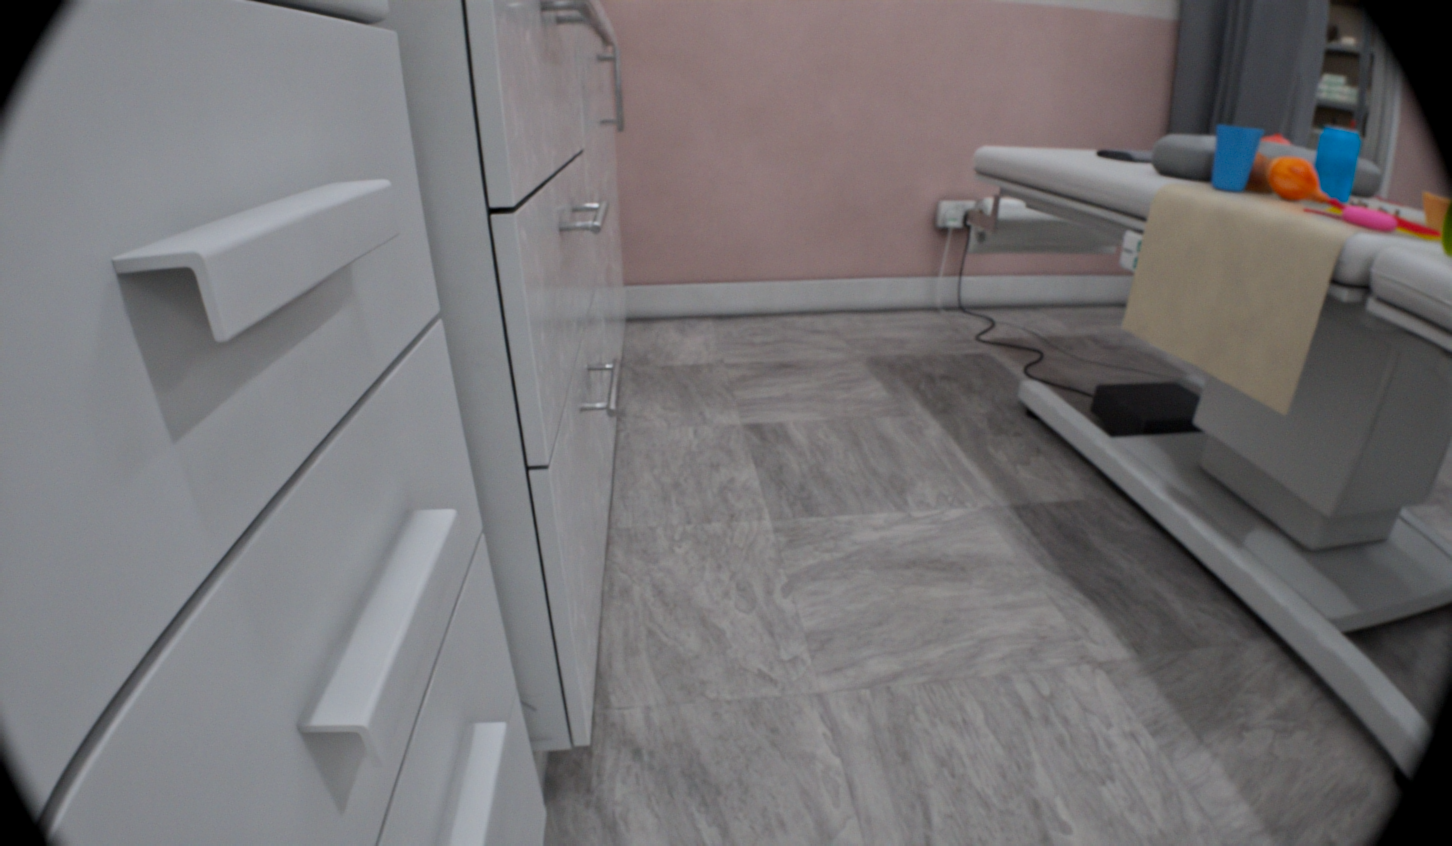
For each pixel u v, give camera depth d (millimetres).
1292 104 1790
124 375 154
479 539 489
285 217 193
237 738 190
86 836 122
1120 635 989
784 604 1072
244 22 203
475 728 421
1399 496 968
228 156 199
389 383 333
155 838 147
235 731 189
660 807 761
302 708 230
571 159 866
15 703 110
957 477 1418
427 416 387
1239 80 1922
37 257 125
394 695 254
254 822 192
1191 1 2025
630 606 1071
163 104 166
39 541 124
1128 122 2261
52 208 128
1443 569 962
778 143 2213
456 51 415
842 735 849
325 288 267
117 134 148
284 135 233
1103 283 2521
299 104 244
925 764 806
